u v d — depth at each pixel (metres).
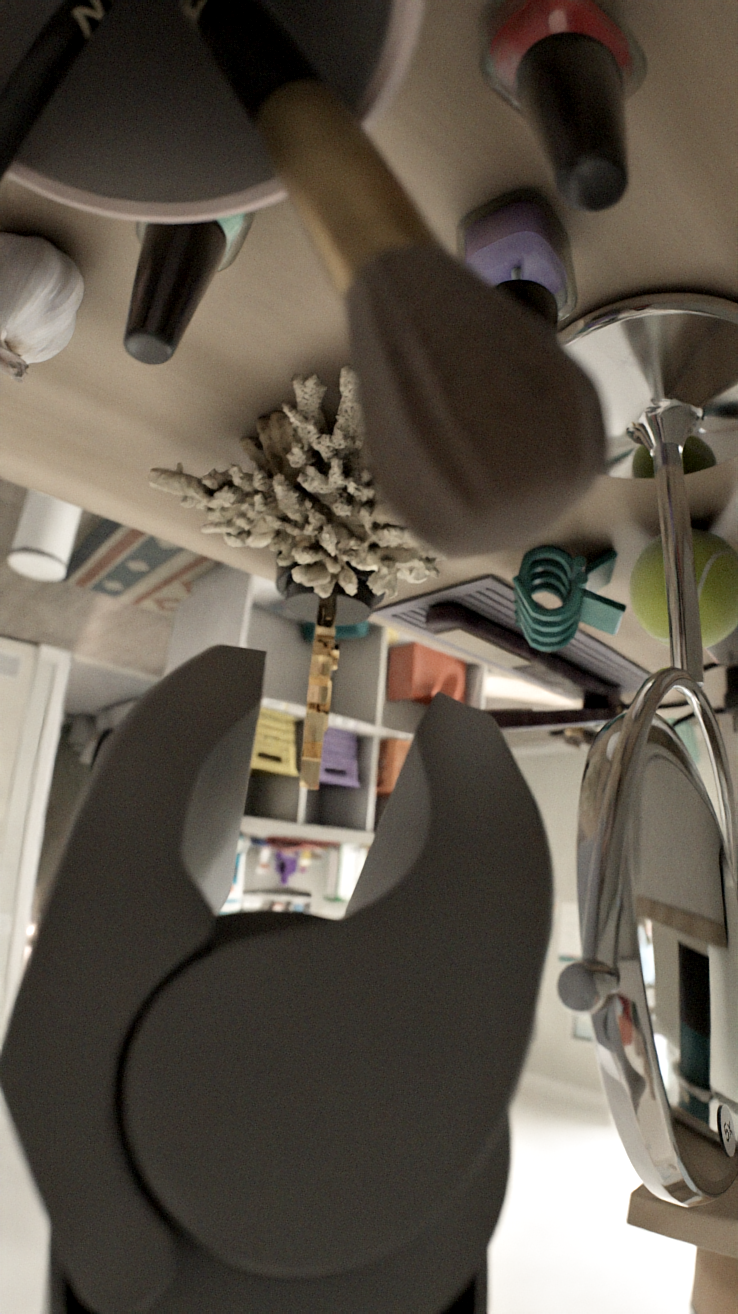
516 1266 1.935
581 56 0.090
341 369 0.237
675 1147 0.115
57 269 0.180
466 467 0.055
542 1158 2.947
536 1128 3.370
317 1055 0.072
